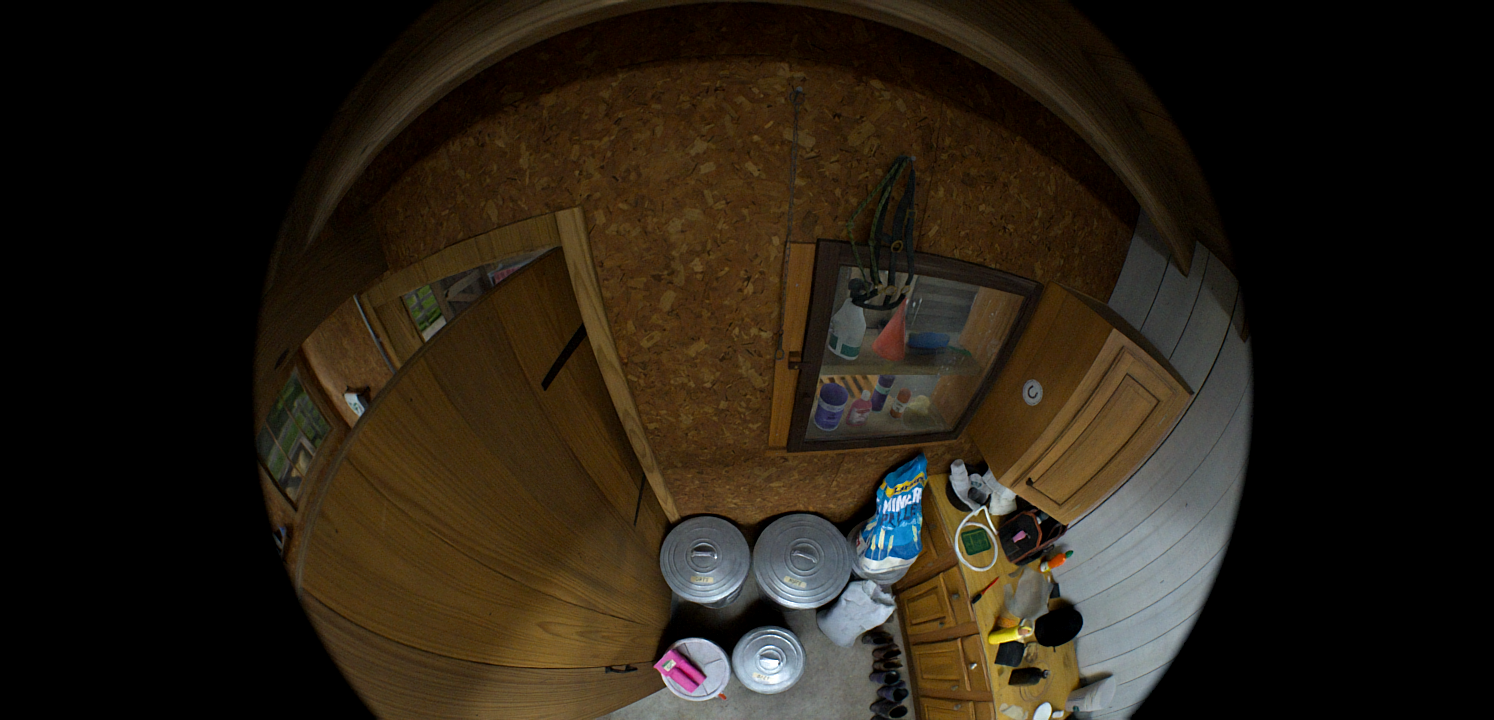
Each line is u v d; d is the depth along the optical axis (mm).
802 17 266
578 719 349
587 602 606
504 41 88
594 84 335
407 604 131
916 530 1219
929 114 391
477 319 349
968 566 992
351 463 112
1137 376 368
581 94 344
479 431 357
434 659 123
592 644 560
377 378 743
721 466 1205
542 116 354
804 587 1183
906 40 273
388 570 124
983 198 508
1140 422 384
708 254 628
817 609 1596
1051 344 664
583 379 747
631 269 636
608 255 606
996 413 950
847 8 126
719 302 714
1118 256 507
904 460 1275
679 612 1562
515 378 460
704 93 387
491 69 219
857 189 531
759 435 1073
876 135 444
